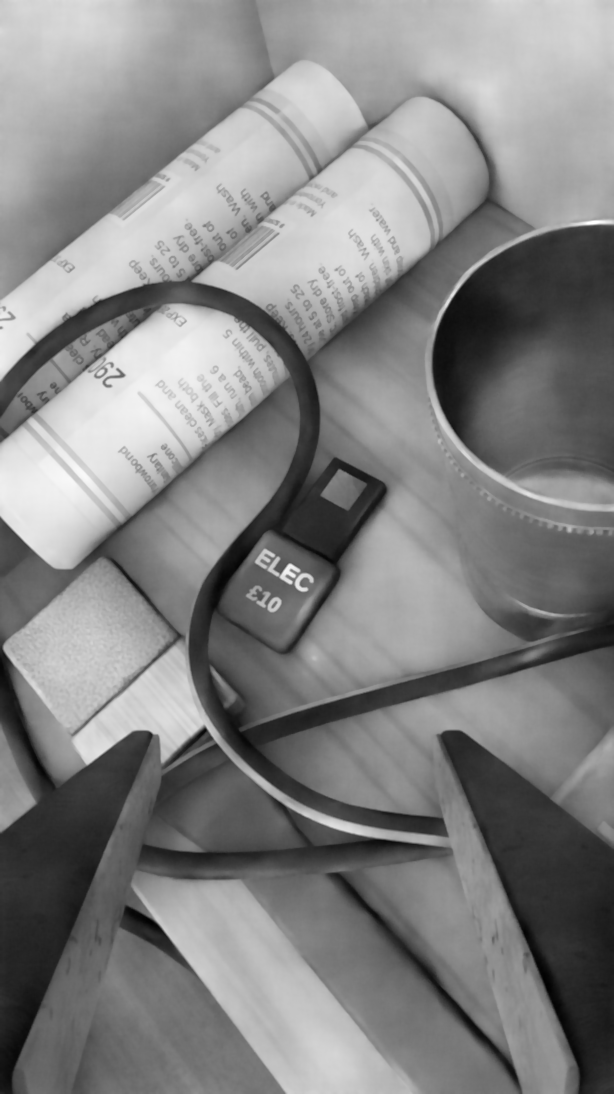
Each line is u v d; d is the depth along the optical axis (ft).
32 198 1.245
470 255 1.166
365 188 1.039
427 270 1.169
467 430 0.858
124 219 1.084
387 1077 0.807
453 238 1.182
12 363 1.040
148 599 1.047
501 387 0.855
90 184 1.296
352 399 1.108
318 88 1.123
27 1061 0.261
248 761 0.851
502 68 1.003
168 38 1.231
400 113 1.085
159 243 1.076
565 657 0.888
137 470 0.993
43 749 0.994
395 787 0.909
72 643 0.994
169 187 1.092
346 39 1.189
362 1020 0.789
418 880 0.870
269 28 1.315
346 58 1.220
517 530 0.684
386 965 0.803
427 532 1.017
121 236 1.074
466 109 1.102
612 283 0.746
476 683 0.938
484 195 1.120
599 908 0.333
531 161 1.079
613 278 0.740
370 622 0.986
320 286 1.028
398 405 1.093
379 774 0.917
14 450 0.975
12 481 0.958
